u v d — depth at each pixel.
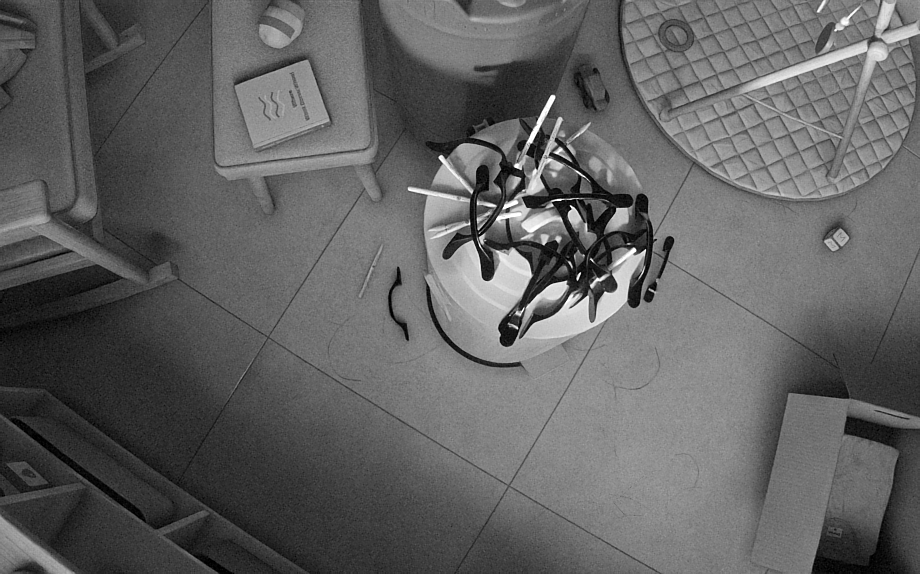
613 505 1.445
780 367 1.496
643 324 1.505
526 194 0.945
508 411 1.472
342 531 1.428
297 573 1.357
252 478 1.441
